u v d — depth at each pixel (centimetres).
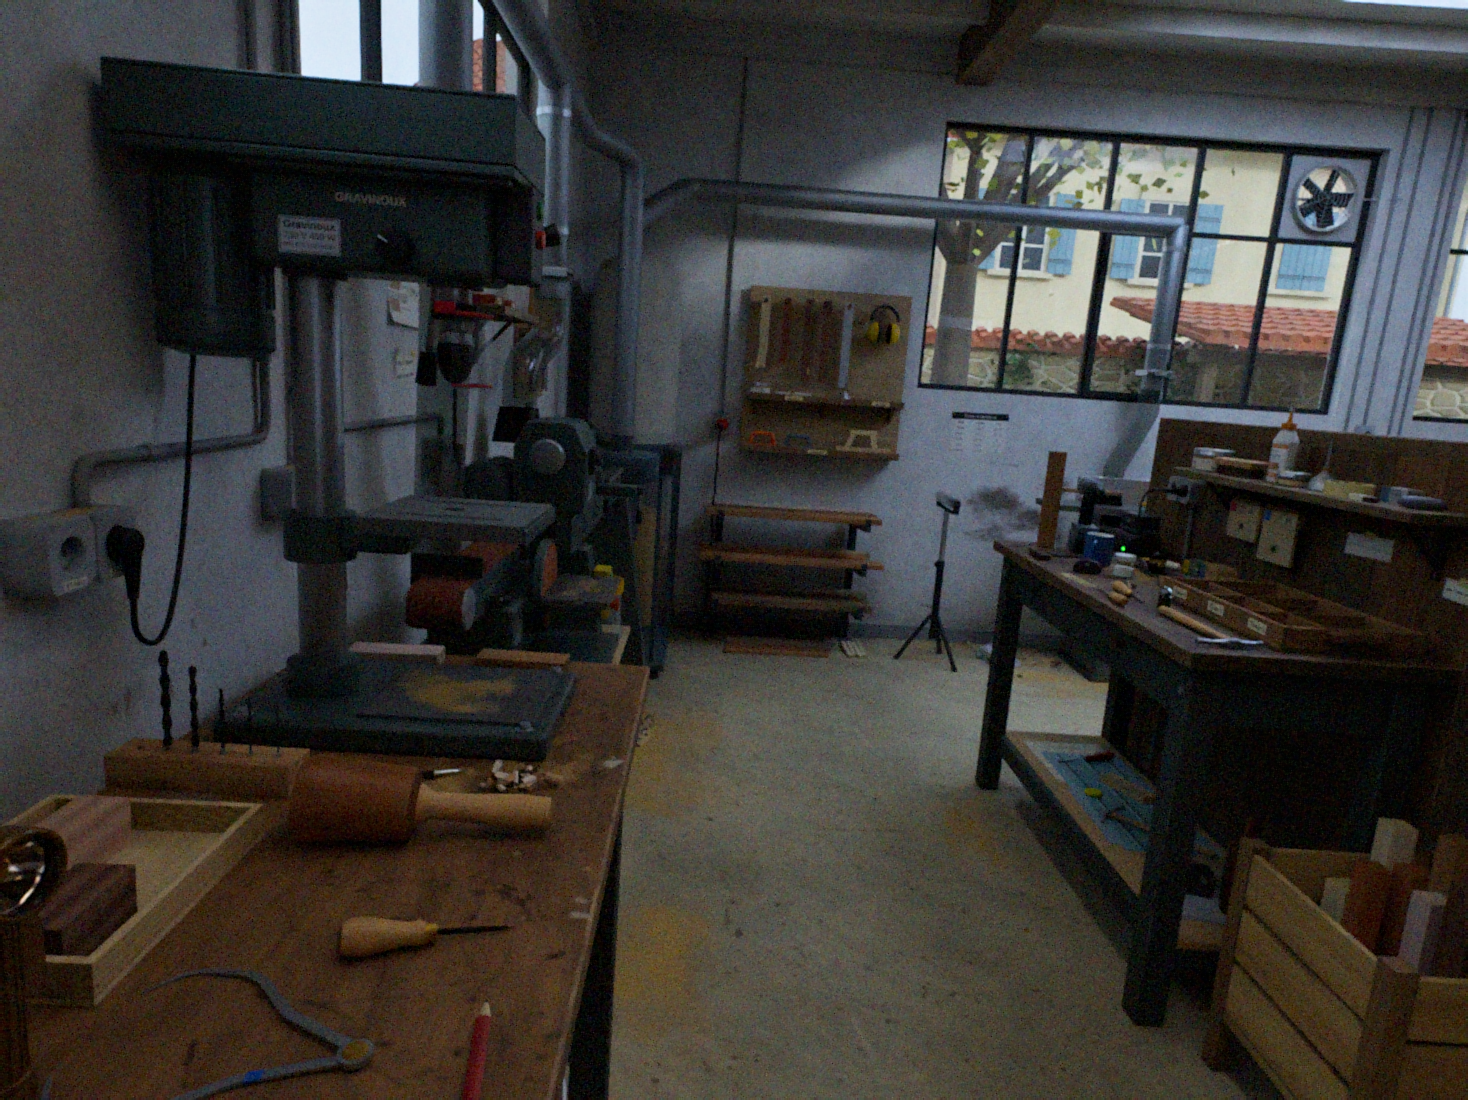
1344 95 450.4
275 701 117.5
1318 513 233.7
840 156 454.7
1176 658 188.0
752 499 487.3
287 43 141.1
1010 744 306.8
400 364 203.9
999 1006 205.7
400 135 101.7
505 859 90.4
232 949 74.5
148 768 99.4
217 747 102.8
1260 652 186.4
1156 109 453.5
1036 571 269.0
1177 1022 205.1
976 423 481.5
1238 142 463.3
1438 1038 146.8
